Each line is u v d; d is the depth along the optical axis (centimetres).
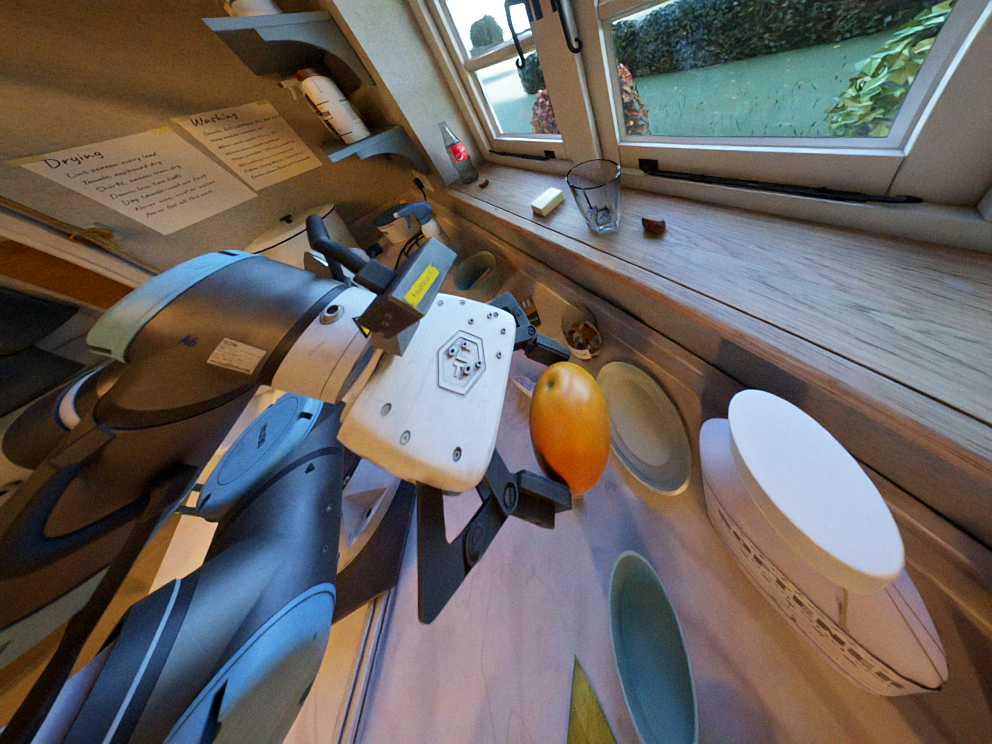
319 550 24.8
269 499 26.7
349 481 34.3
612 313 43.3
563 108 49.4
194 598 21.8
